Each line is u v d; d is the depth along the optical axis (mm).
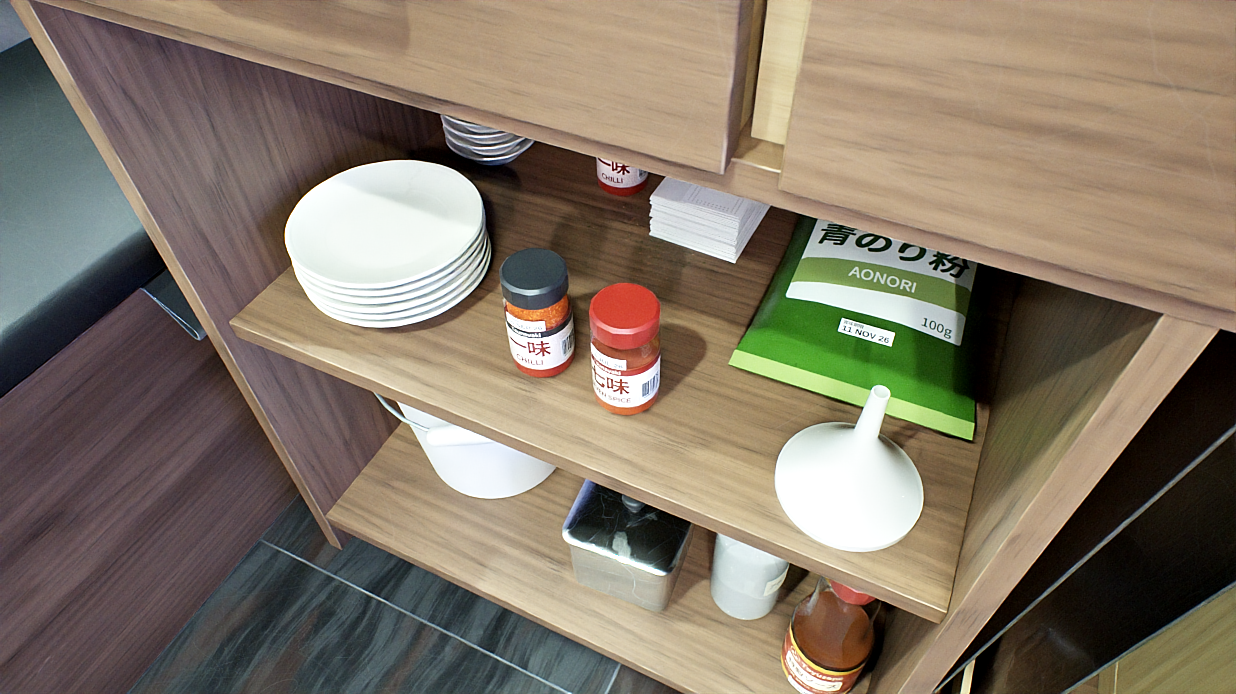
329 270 626
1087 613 607
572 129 339
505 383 624
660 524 757
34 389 638
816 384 603
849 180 297
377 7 340
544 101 335
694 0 275
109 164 548
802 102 284
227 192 628
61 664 747
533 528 877
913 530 537
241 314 677
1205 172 242
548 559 853
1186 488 536
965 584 476
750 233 739
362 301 621
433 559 854
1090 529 487
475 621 886
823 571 530
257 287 689
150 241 683
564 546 863
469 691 836
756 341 625
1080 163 256
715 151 314
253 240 668
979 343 627
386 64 360
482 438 744
